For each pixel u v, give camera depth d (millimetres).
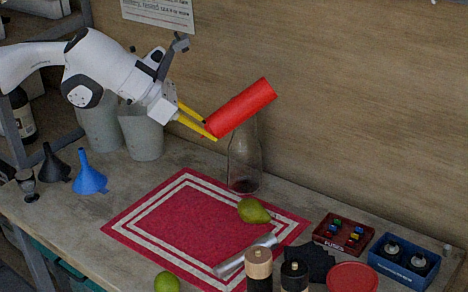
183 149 1704
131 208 1470
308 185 1499
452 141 1148
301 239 1335
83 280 1426
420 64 1114
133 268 1288
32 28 1668
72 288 2249
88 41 1050
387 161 1289
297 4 1242
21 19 1758
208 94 1584
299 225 1372
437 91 1117
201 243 1342
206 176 1572
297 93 1371
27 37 1604
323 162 1424
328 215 1378
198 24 1475
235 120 1183
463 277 1296
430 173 1224
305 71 1321
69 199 1528
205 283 1230
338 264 1139
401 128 1220
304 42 1282
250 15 1346
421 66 1115
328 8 1194
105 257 1324
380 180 1330
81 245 1365
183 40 1092
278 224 1381
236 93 1509
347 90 1268
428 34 1070
